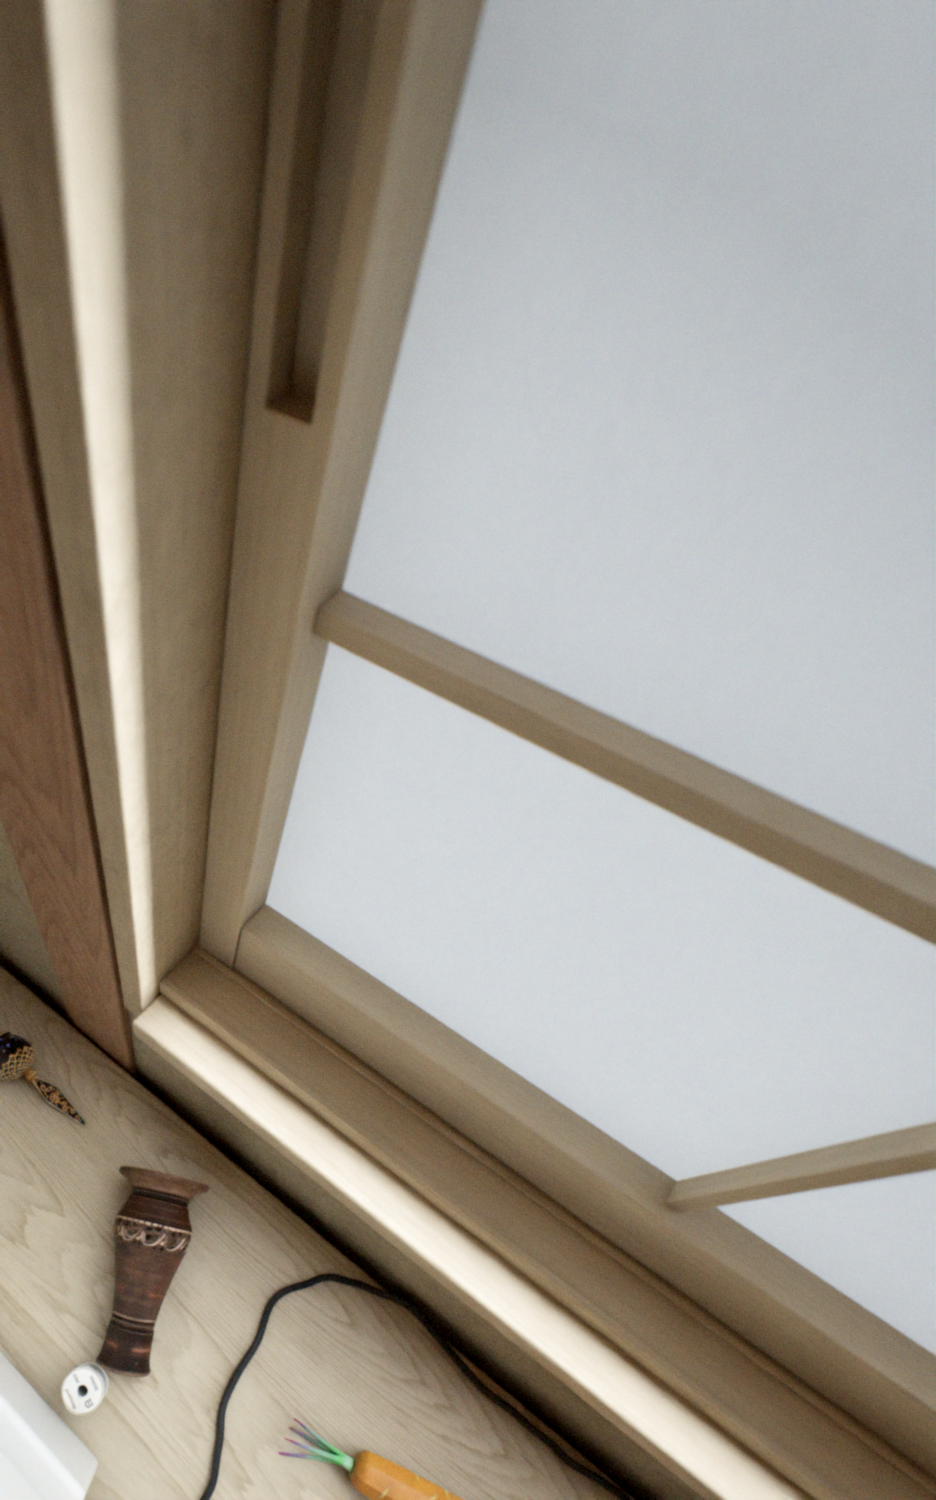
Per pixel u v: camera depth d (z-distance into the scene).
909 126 0.089
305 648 0.198
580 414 0.131
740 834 0.155
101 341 0.119
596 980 0.231
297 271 0.134
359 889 0.284
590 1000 0.239
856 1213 0.226
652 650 0.151
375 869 0.268
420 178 0.118
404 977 0.308
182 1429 0.423
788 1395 0.283
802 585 0.127
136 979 0.351
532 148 0.112
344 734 0.230
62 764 0.236
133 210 0.109
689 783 0.156
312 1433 0.409
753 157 0.099
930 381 0.102
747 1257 0.264
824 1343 0.255
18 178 0.103
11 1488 0.312
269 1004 0.368
